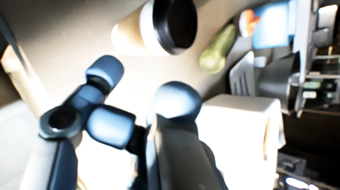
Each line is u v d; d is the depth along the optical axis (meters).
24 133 0.938
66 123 0.087
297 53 0.681
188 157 0.057
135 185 0.106
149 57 0.291
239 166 0.328
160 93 0.078
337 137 4.912
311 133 5.319
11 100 0.885
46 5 0.183
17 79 0.682
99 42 0.228
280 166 0.582
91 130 0.095
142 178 0.108
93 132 0.094
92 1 0.216
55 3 0.189
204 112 0.359
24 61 0.185
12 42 0.184
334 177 3.864
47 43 0.188
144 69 0.286
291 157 3.004
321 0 1.821
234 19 0.477
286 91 0.604
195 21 0.190
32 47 0.179
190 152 0.060
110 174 0.263
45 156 0.075
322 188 0.483
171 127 0.074
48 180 0.070
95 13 0.220
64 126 0.086
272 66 0.668
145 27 0.174
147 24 0.170
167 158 0.056
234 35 0.384
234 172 0.339
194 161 0.056
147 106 0.300
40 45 0.184
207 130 0.359
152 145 0.069
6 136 0.887
